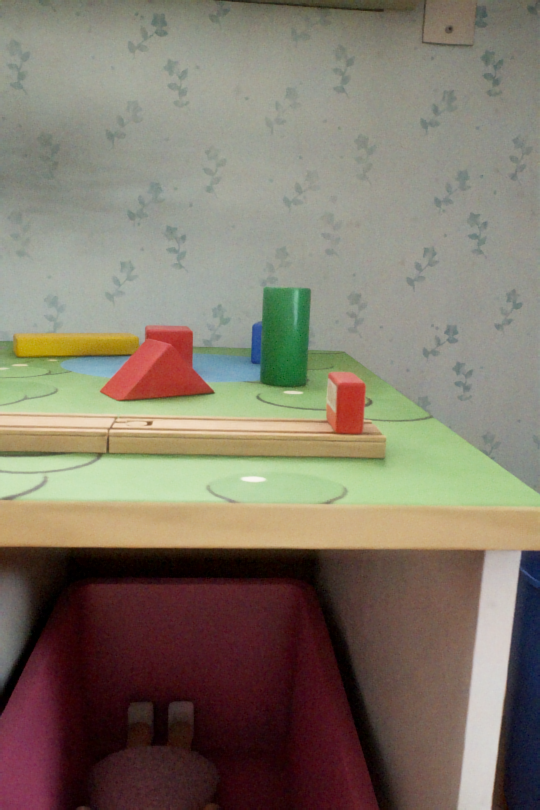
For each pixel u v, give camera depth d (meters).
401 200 0.817
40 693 0.587
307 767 0.638
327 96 0.788
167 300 0.821
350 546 0.298
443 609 0.381
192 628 0.771
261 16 0.766
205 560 0.859
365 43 0.779
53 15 0.751
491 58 0.792
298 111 0.789
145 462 0.341
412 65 0.788
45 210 0.791
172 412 0.455
